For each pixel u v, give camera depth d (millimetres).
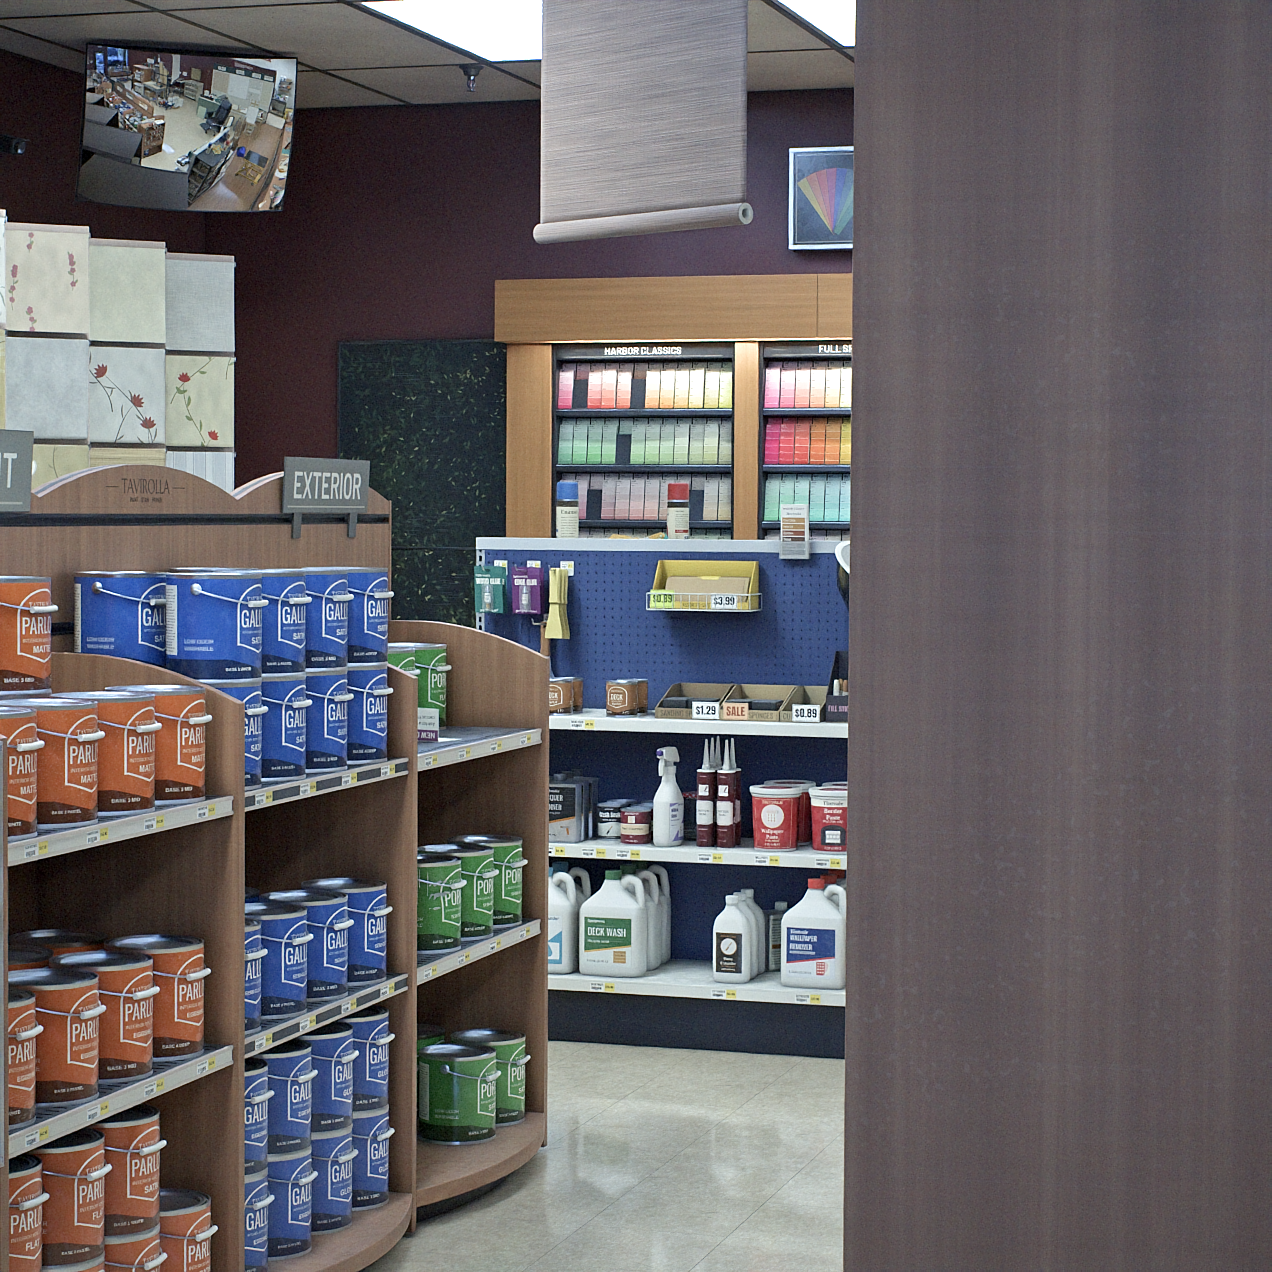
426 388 10726
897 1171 937
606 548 8229
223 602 5016
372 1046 5630
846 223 10161
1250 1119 903
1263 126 889
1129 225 902
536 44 9324
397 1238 5520
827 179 10175
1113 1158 916
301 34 9136
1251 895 900
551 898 7947
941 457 923
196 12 8745
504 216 10627
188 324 9173
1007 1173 926
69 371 8294
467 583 10710
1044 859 919
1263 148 889
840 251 10259
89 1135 4571
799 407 10124
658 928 8045
